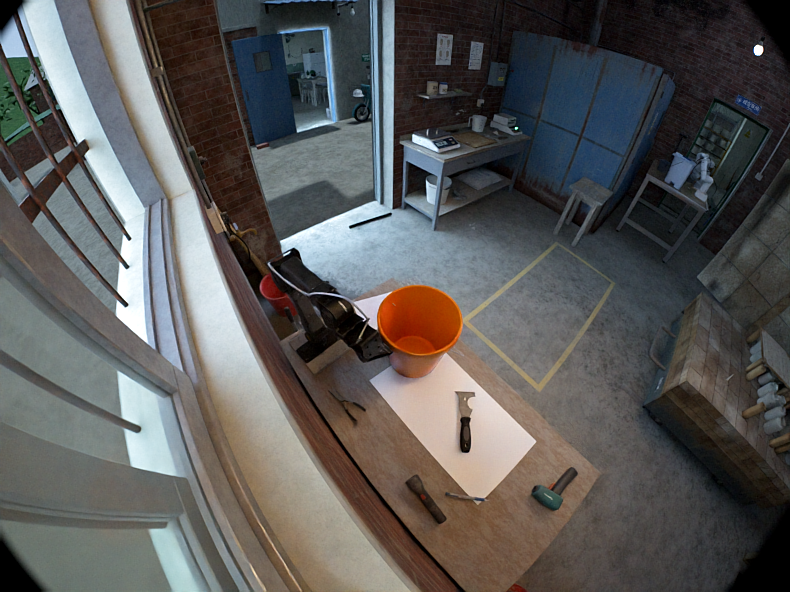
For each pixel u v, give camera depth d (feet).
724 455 2.650
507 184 10.469
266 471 0.832
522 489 2.294
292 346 3.441
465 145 7.889
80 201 1.093
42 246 0.365
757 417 2.439
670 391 3.598
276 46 12.002
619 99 5.980
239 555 0.484
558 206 9.902
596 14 6.673
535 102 8.365
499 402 2.975
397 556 0.760
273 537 0.657
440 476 2.459
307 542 0.677
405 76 6.608
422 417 2.890
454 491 2.347
